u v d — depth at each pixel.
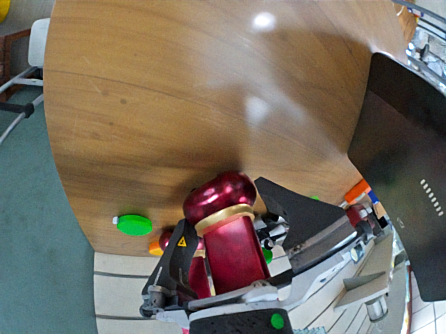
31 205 0.229
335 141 0.170
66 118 0.078
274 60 0.090
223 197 0.135
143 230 0.192
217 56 0.083
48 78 0.053
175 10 0.057
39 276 0.148
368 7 0.051
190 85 0.093
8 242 0.122
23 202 0.213
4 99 0.235
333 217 0.074
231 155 0.147
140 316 0.220
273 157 0.163
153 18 0.057
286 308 0.060
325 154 0.185
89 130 0.092
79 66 0.060
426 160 0.063
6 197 0.170
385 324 0.270
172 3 0.054
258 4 0.061
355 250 0.801
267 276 0.100
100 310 0.183
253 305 0.055
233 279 0.109
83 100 0.076
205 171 0.154
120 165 0.123
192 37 0.071
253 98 0.109
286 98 0.114
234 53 0.083
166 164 0.136
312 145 0.164
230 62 0.087
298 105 0.121
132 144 0.112
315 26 0.072
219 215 0.133
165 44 0.070
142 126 0.104
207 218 0.137
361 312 0.415
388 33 0.065
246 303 0.056
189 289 0.105
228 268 0.116
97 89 0.075
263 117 0.123
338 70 0.100
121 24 0.054
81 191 0.131
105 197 0.147
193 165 0.145
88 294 0.206
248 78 0.097
